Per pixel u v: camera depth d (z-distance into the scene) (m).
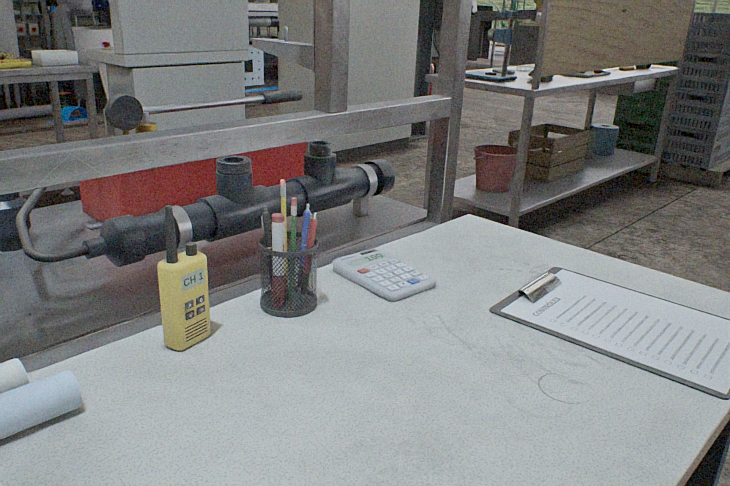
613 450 0.651
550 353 0.824
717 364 0.807
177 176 1.245
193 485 0.581
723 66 4.823
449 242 1.181
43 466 0.596
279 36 5.046
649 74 4.292
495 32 3.496
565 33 3.316
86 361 0.763
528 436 0.666
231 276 1.051
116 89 3.952
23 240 0.920
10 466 0.594
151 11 3.741
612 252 3.652
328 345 0.820
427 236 1.206
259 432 0.654
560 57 3.348
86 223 1.238
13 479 0.579
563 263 1.109
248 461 0.613
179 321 0.775
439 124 1.291
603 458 0.638
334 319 0.886
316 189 1.204
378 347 0.821
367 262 1.032
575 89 3.562
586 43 3.518
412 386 0.742
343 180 1.256
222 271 1.068
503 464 0.624
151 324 0.904
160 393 0.709
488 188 3.859
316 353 0.801
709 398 0.744
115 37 3.706
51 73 3.434
